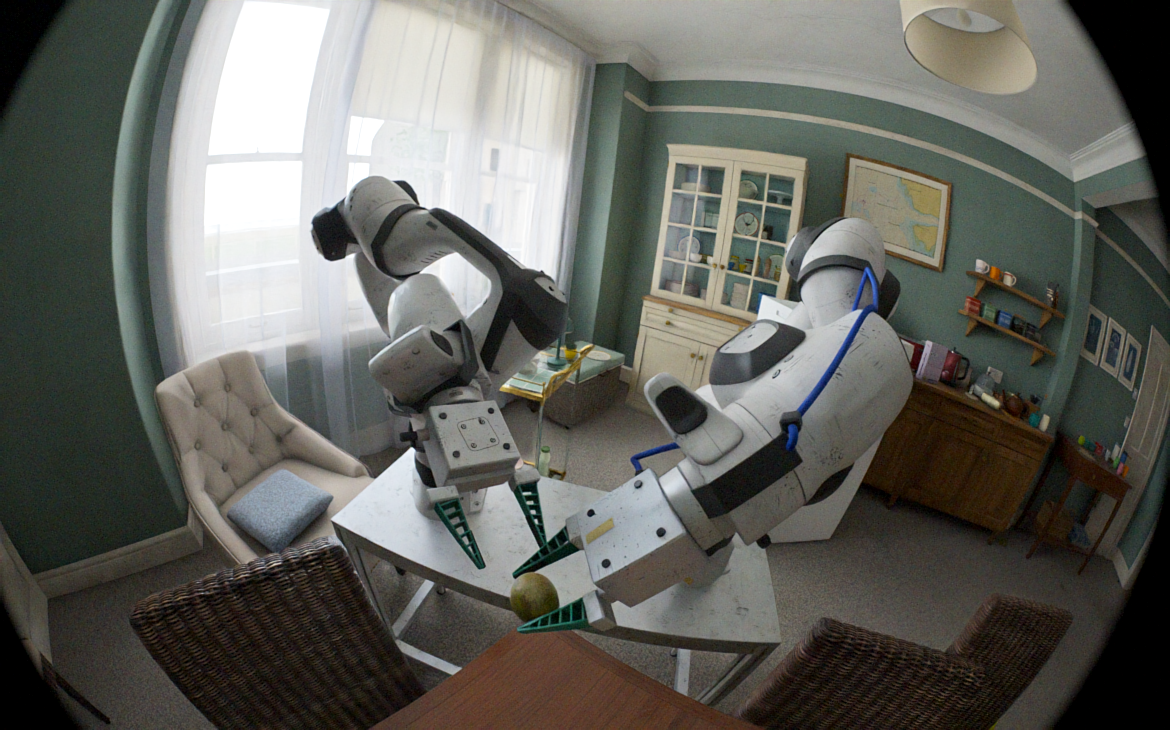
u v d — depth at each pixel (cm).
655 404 23.2
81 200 40.5
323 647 39.6
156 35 39.6
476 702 37.3
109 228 55.2
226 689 24.2
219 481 87.0
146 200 77.1
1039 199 95.4
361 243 49.9
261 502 83.3
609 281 312.9
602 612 20.2
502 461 31.0
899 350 18.5
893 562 138.5
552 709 37.8
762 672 96.2
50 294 36.8
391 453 208.0
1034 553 94.1
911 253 183.7
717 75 235.1
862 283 32.2
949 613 92.3
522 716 36.2
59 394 44.4
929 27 46.8
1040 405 120.0
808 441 19.1
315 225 54.2
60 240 36.4
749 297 237.6
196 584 28.6
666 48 223.3
